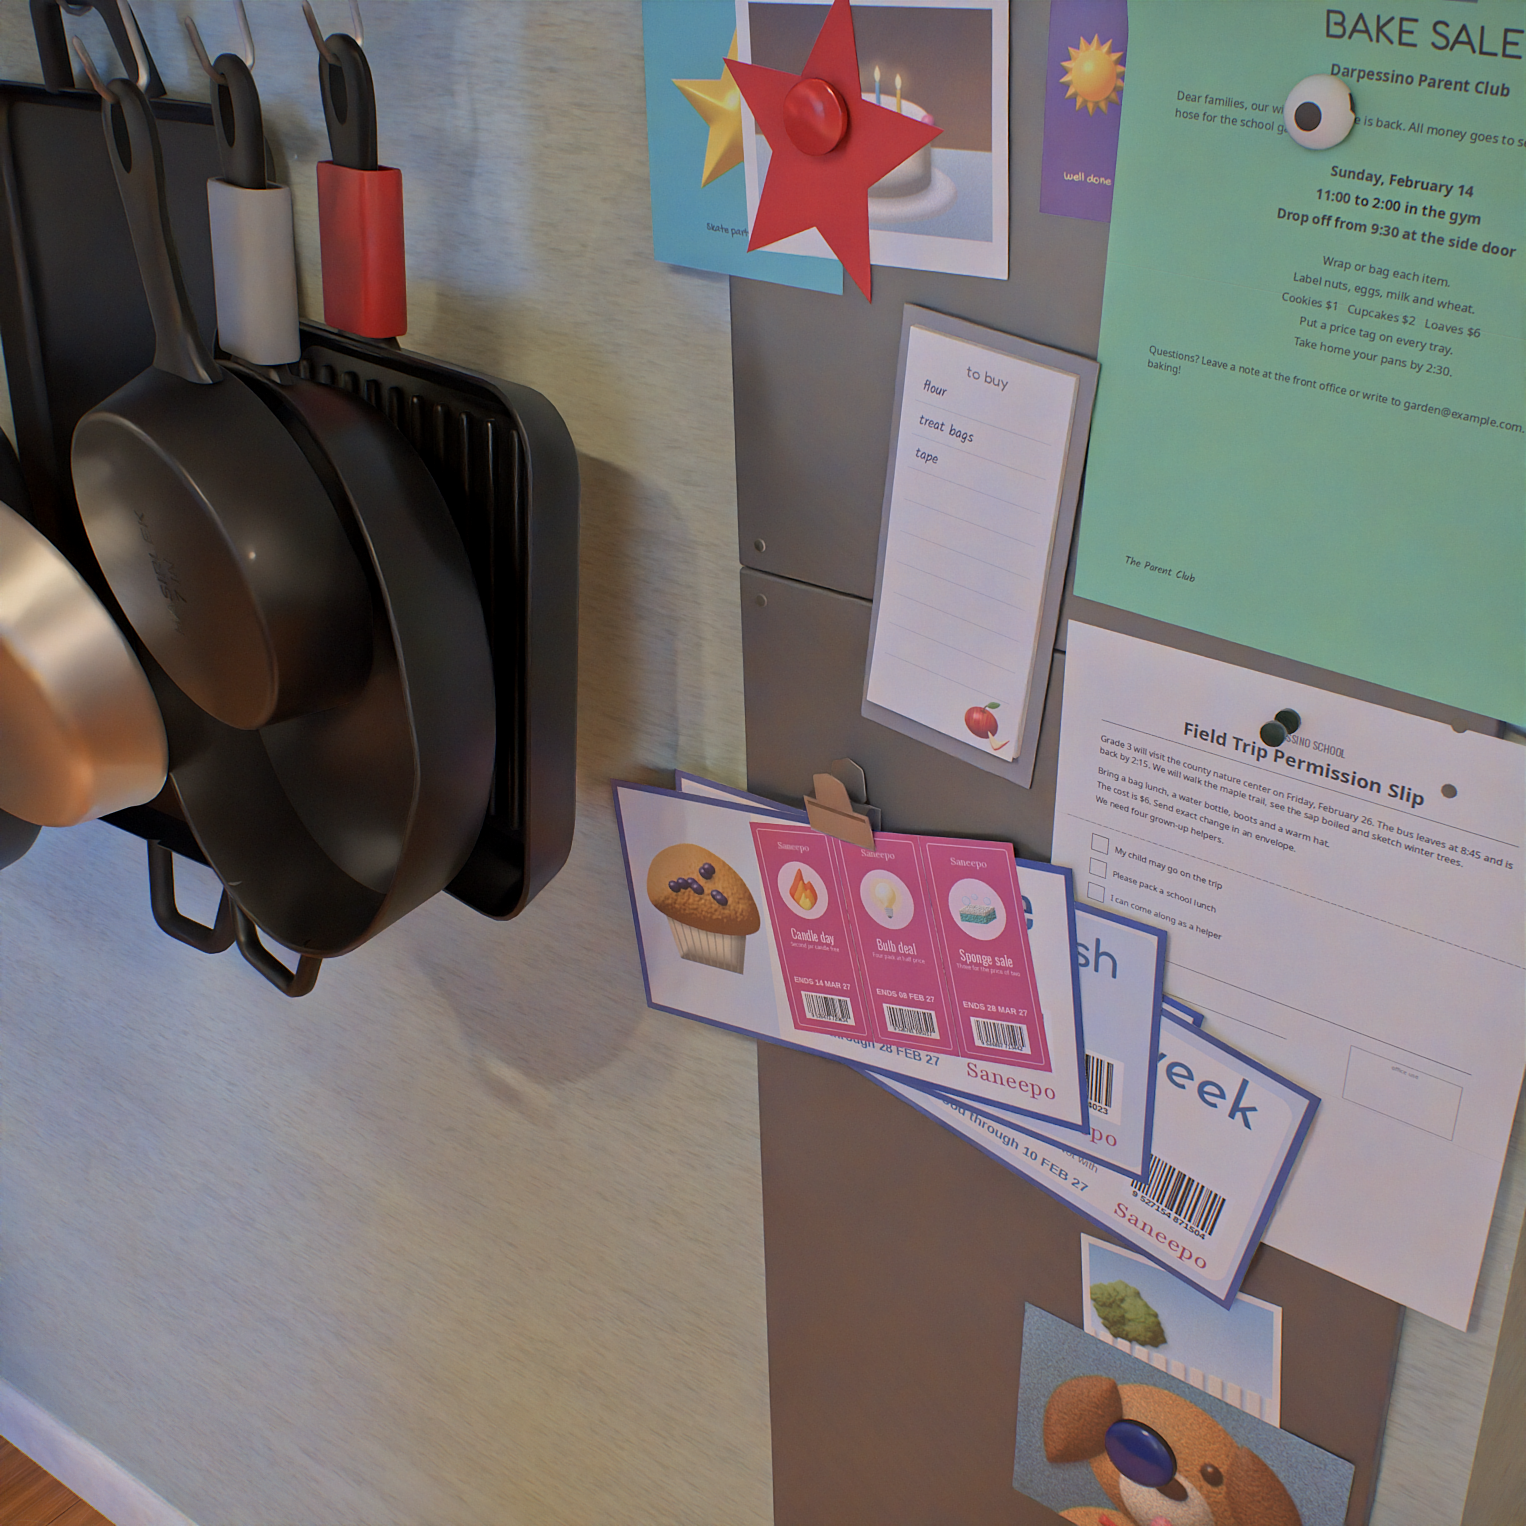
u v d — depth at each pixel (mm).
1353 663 742
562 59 882
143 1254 1701
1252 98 681
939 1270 1034
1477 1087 784
